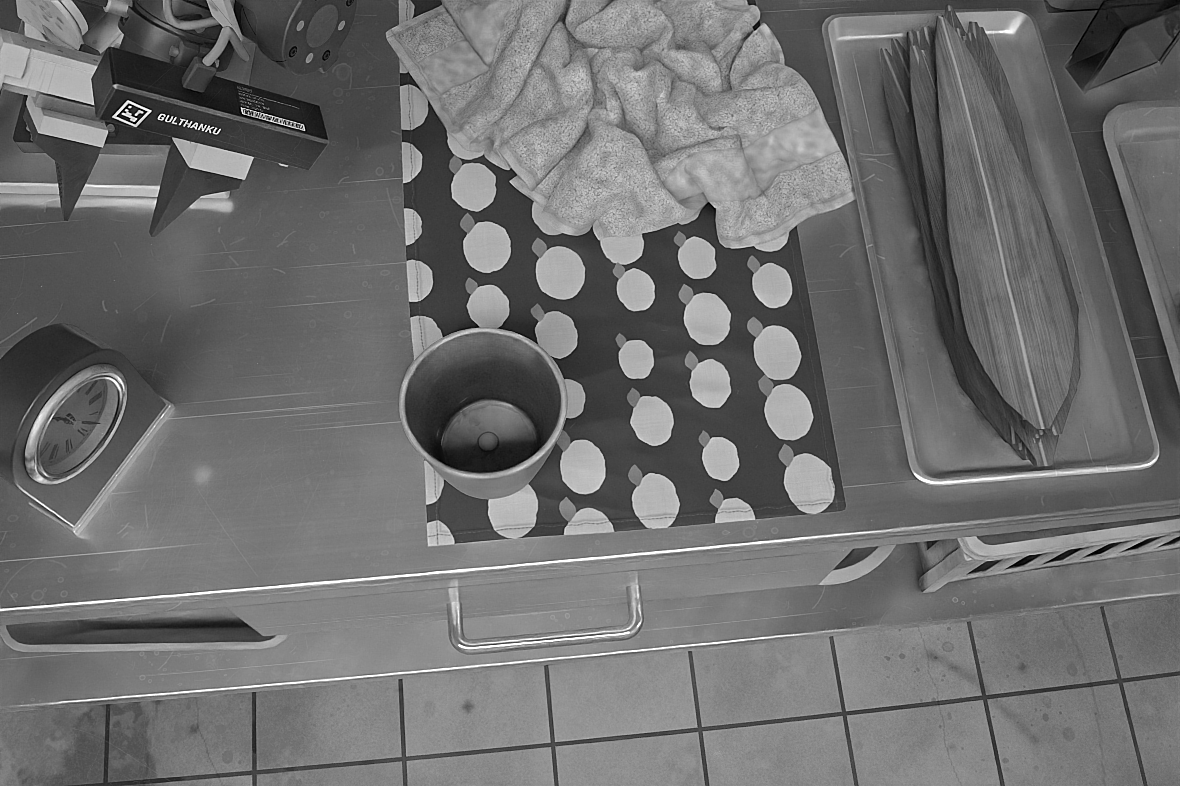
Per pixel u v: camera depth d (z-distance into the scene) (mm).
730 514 826
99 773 1518
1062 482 842
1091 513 836
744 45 953
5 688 1363
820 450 846
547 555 812
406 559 808
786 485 835
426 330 874
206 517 816
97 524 812
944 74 924
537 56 932
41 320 871
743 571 896
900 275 902
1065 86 977
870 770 1545
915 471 821
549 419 795
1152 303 900
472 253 900
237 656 1386
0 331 867
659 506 827
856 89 969
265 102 631
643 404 856
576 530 819
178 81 596
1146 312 897
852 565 1363
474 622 1410
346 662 1387
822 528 824
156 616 1399
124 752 1529
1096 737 1567
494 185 924
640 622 891
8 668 1373
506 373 811
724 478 836
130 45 653
